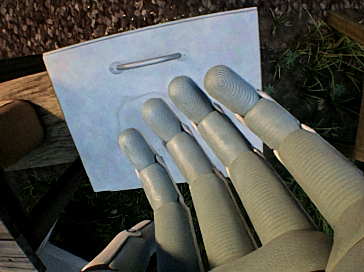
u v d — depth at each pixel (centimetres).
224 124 9.1
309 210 120.2
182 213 9.4
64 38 89.8
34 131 71.9
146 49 39.8
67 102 45.0
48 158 83.7
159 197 10.1
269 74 91.9
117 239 8.5
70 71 42.2
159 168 10.6
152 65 41.0
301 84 92.8
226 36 38.1
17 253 39.6
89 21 86.6
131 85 42.8
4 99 73.9
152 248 9.8
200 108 9.3
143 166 10.6
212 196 8.7
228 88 7.4
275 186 6.9
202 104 9.3
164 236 8.5
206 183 9.3
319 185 5.2
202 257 144.6
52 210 54.6
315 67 87.6
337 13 74.7
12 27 88.1
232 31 37.7
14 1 83.2
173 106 44.2
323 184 5.1
